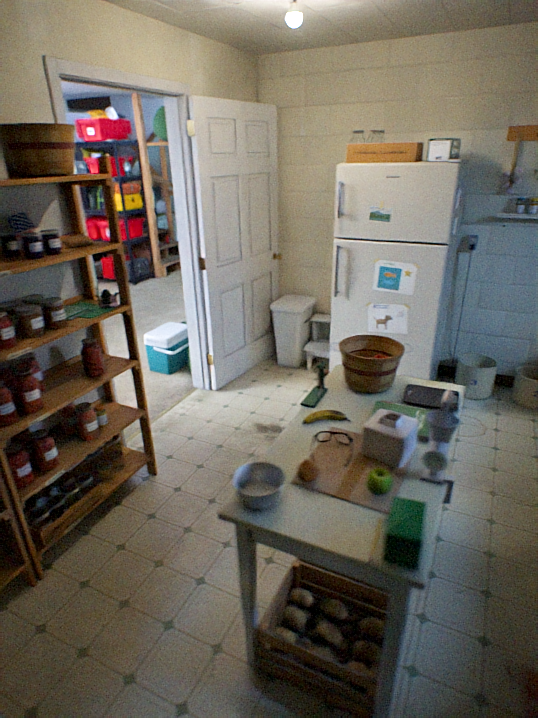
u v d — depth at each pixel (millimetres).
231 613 1876
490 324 3481
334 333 3254
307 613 1774
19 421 1850
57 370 2276
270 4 2284
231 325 3605
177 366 3983
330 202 3651
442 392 1961
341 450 1617
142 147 6274
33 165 1780
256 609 1574
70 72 2073
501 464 2722
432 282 2828
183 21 2542
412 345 3038
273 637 1558
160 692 1606
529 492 2497
